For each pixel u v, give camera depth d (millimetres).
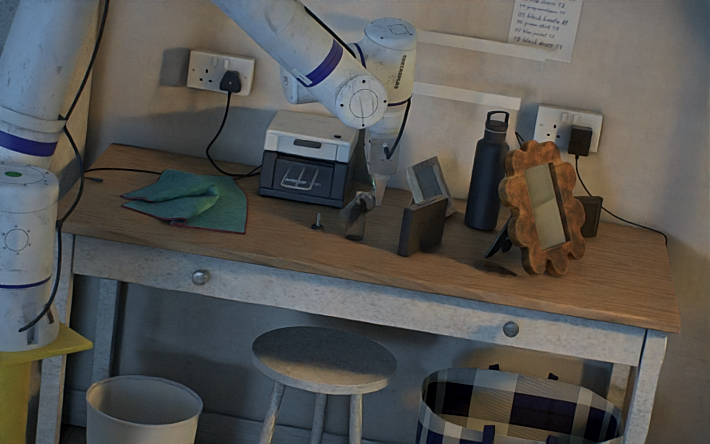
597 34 3988
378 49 3276
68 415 4393
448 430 3747
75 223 3598
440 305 3593
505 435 4056
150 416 4078
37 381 4070
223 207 3810
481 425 4055
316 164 3896
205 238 3619
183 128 4154
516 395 4025
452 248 3773
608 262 3827
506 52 3901
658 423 4254
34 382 4040
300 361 3828
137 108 4151
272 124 3923
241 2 3009
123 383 4042
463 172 4117
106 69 4131
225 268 3617
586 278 3707
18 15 3068
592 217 3947
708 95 4003
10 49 3072
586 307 3540
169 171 3922
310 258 3592
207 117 4140
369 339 4002
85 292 4305
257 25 3038
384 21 3319
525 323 3586
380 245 3727
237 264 3612
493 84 4047
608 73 4012
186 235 3621
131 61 4119
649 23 3968
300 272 3603
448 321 3602
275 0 3032
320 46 3086
